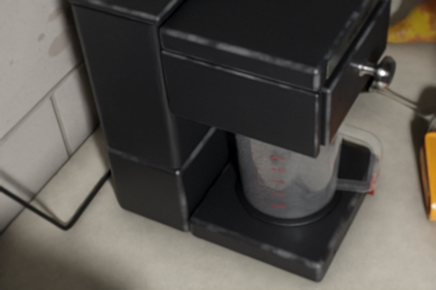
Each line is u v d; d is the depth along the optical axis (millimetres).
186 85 758
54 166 1046
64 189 1024
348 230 942
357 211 949
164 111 806
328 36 697
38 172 1017
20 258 946
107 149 910
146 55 757
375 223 947
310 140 726
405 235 930
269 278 899
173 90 773
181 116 796
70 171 1048
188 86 758
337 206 923
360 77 776
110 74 805
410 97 1107
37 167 1011
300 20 717
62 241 961
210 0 750
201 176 930
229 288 893
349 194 935
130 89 806
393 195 977
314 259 869
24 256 948
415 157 1022
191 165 893
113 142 889
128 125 852
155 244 947
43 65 960
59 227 940
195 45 714
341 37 698
